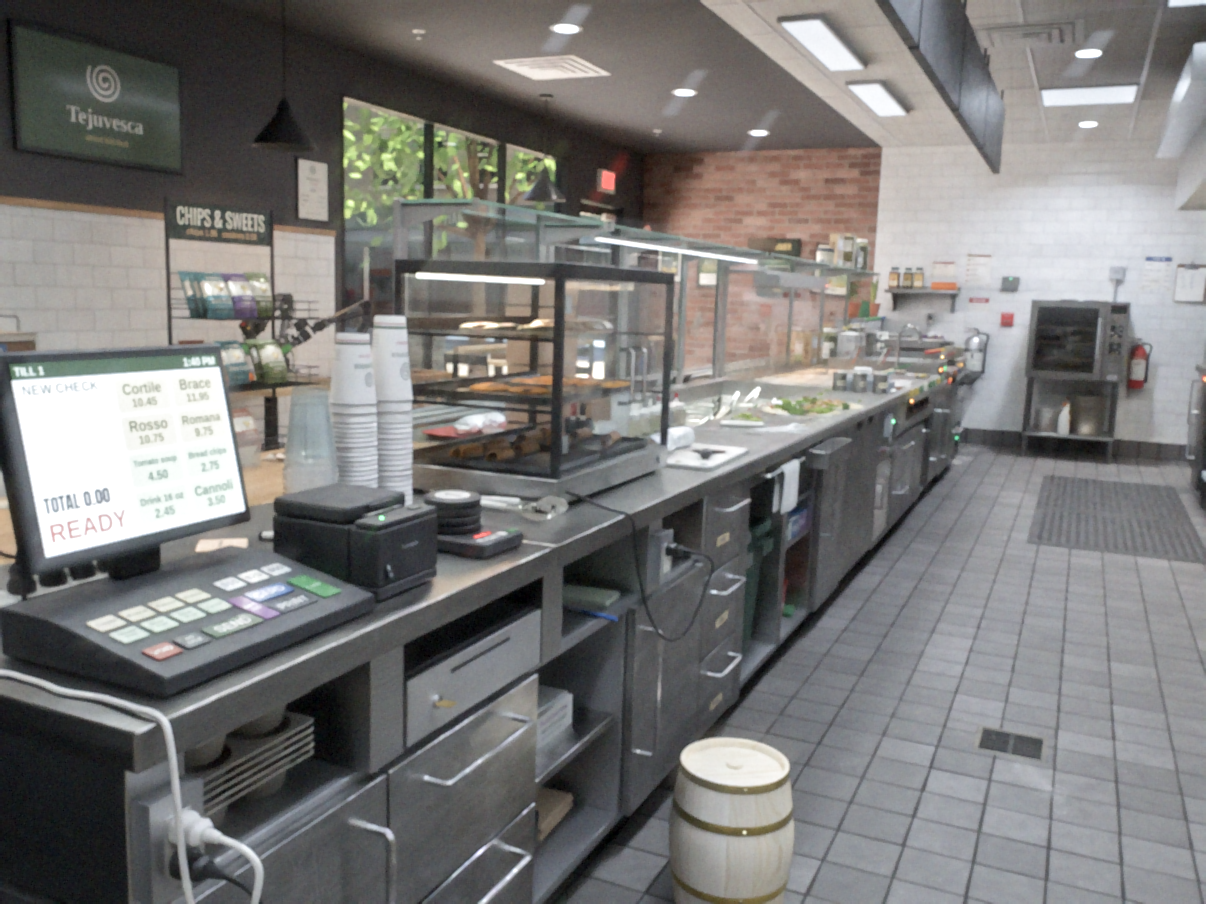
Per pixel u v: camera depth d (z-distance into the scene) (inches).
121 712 41.93
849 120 333.96
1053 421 355.05
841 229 398.30
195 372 55.65
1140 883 92.80
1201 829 102.94
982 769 114.68
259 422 239.90
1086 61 244.59
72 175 190.46
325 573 58.61
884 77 268.93
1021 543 225.73
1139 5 199.41
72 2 187.29
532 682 72.94
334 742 57.31
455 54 258.48
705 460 108.69
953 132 350.59
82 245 193.67
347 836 54.93
